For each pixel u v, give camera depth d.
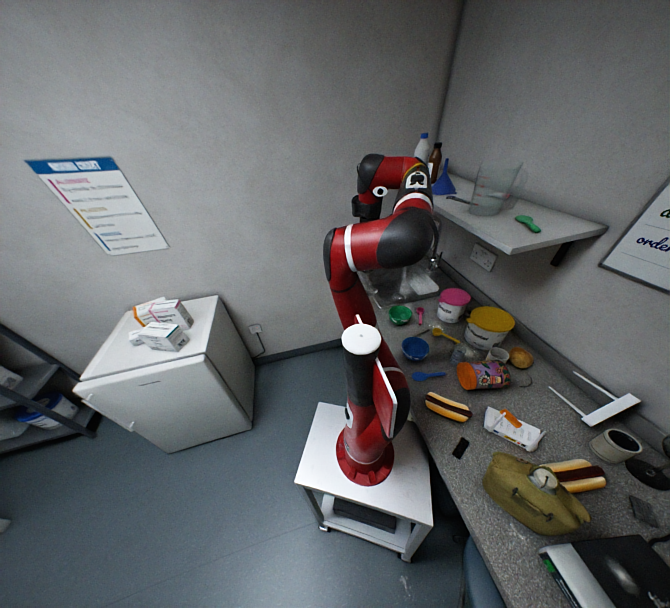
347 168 1.400
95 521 1.580
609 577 0.569
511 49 0.966
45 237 1.341
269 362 2.286
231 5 1.005
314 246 1.648
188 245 1.483
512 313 1.145
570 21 0.802
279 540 1.402
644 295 0.739
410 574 1.276
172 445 1.697
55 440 1.980
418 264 1.646
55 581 1.429
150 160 1.218
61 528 1.583
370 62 1.169
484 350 1.091
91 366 1.314
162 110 1.127
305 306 1.961
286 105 1.189
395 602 1.224
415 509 0.784
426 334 1.187
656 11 0.659
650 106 0.677
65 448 1.925
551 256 0.936
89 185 1.237
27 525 1.621
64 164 1.181
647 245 0.706
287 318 2.000
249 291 1.764
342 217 1.566
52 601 1.381
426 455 0.884
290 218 1.501
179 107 1.130
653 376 0.764
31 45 0.992
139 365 1.287
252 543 1.408
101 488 1.700
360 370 0.519
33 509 1.675
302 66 1.128
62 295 1.536
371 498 0.811
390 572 1.285
